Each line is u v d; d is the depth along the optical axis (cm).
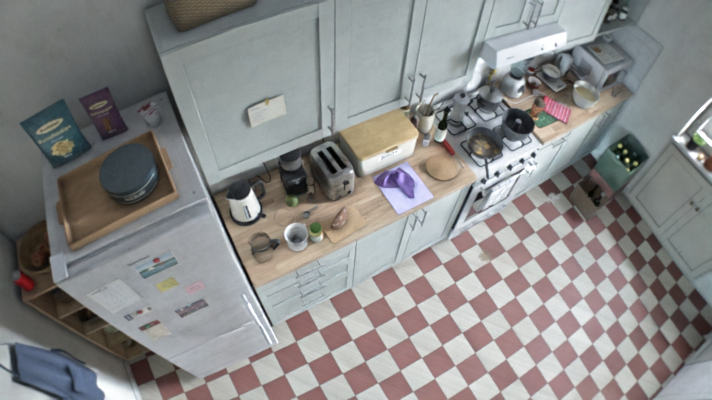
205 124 151.0
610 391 258.2
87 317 218.4
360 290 305.9
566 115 276.9
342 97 176.5
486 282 309.1
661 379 259.6
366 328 291.0
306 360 278.5
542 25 204.1
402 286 307.9
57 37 122.0
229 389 265.8
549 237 329.2
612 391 258.1
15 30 110.9
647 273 309.4
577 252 321.7
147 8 134.9
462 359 278.5
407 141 238.8
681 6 229.4
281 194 239.8
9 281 159.1
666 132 282.2
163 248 133.4
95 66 140.7
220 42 126.0
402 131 240.4
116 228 127.7
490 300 301.5
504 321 292.6
